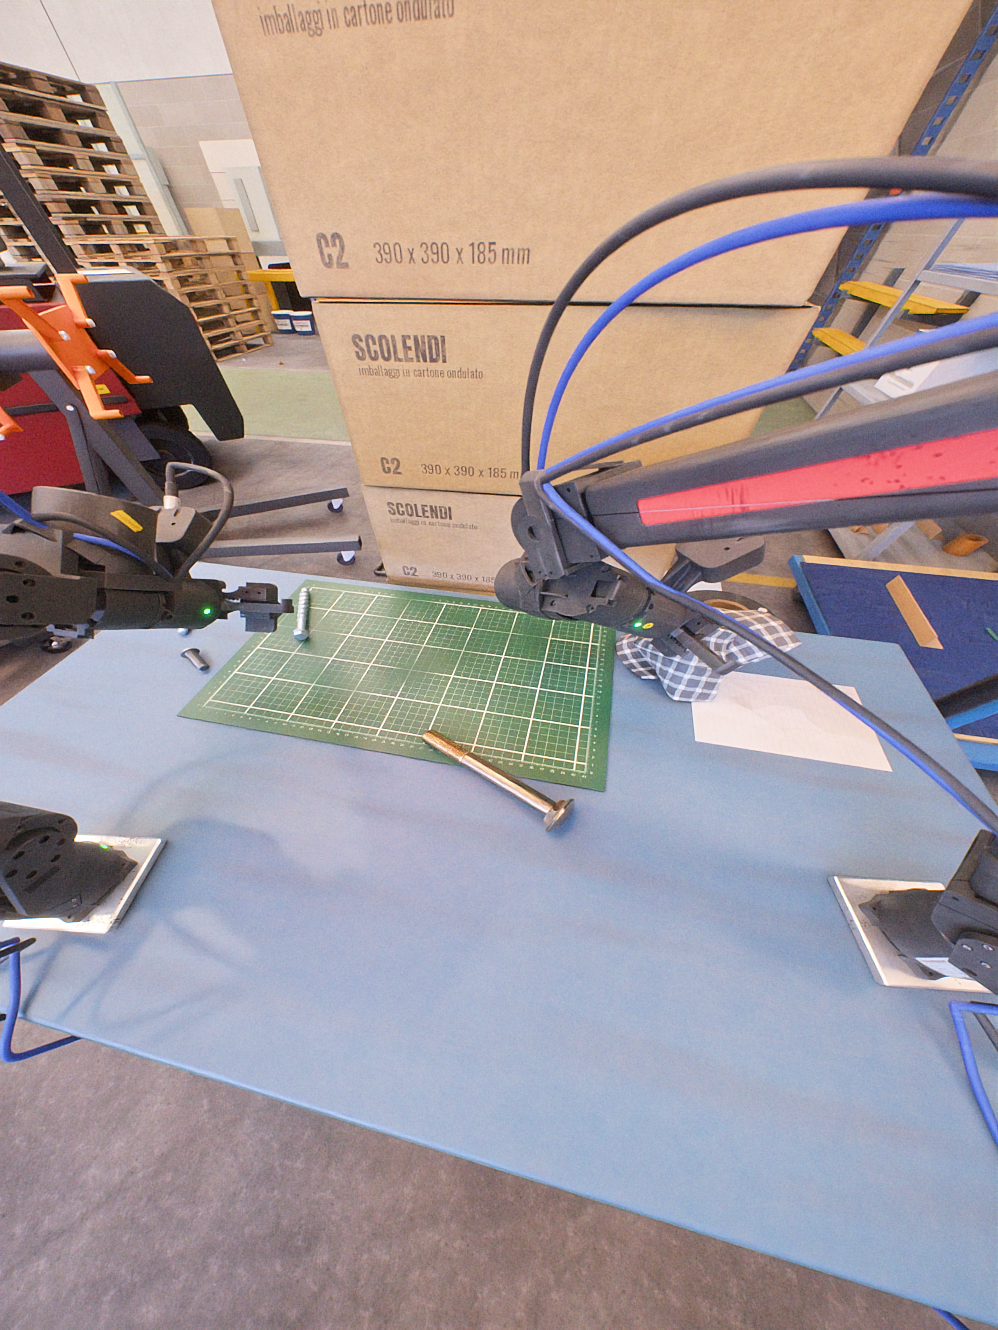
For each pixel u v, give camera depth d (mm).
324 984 294
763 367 346
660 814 377
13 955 292
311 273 348
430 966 301
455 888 336
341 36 245
